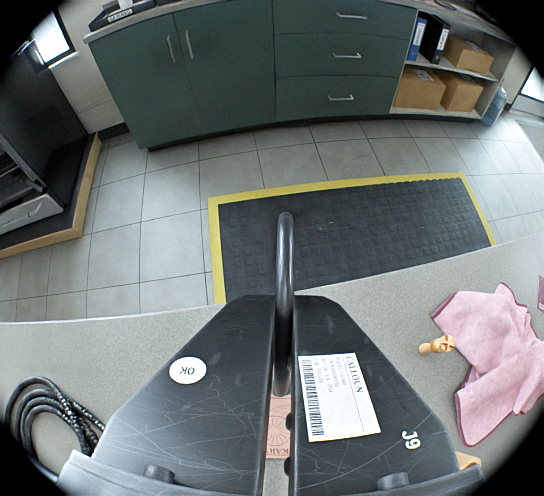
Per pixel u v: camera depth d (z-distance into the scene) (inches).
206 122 55.89
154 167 60.96
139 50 36.40
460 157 59.76
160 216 55.40
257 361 2.72
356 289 11.09
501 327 8.65
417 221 52.47
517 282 10.58
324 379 2.46
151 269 50.82
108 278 50.36
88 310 47.72
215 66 43.68
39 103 37.86
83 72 45.93
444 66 46.90
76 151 54.73
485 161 59.45
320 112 58.12
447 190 55.41
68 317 47.10
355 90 52.83
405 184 56.17
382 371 2.51
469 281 10.87
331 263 49.79
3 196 42.01
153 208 56.30
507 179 57.04
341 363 2.65
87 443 8.00
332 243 51.32
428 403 8.92
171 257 51.64
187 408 2.13
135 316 10.96
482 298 9.32
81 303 48.32
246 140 62.62
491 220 52.09
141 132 53.92
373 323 10.49
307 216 53.74
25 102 33.19
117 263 51.59
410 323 10.37
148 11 30.27
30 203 43.42
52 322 10.83
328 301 3.72
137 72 40.44
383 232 51.75
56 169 46.58
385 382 2.37
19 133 33.08
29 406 8.53
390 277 11.21
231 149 61.67
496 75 47.18
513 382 7.81
